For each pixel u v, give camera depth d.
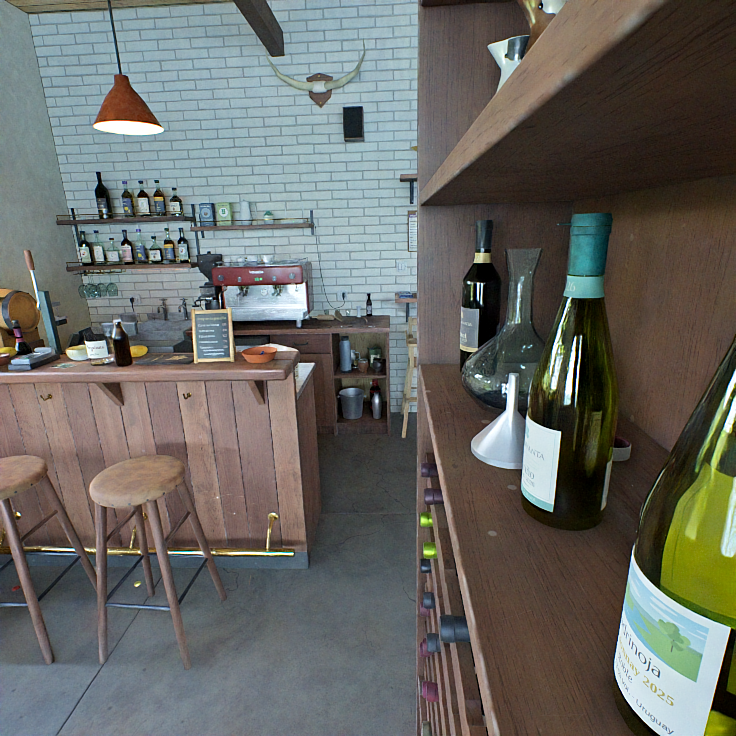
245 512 2.210
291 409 2.041
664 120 0.218
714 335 0.523
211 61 3.469
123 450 2.145
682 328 0.580
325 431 3.806
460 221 0.947
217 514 2.221
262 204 3.749
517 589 0.385
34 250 3.475
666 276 0.613
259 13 2.772
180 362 1.941
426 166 0.920
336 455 3.448
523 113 0.203
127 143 3.667
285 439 2.086
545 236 0.947
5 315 2.238
